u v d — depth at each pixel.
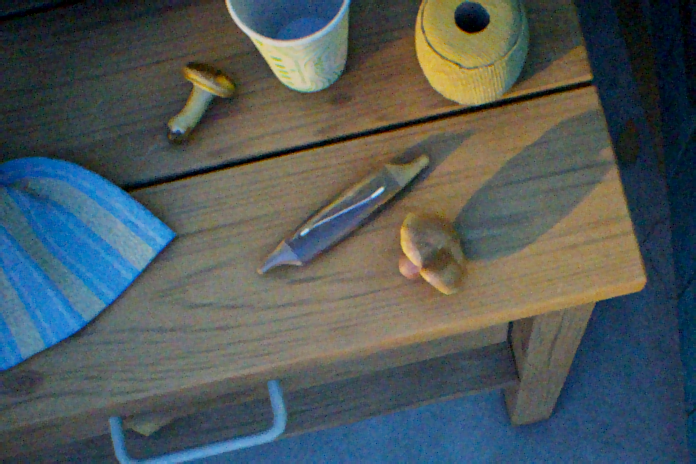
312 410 1.378
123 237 0.910
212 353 0.901
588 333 1.710
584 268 0.904
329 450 1.694
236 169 0.921
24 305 0.905
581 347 1.707
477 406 1.698
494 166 0.917
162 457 0.972
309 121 0.926
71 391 0.899
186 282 0.909
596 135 0.919
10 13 0.947
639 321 1.711
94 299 0.905
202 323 0.905
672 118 1.635
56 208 0.913
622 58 1.768
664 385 1.696
